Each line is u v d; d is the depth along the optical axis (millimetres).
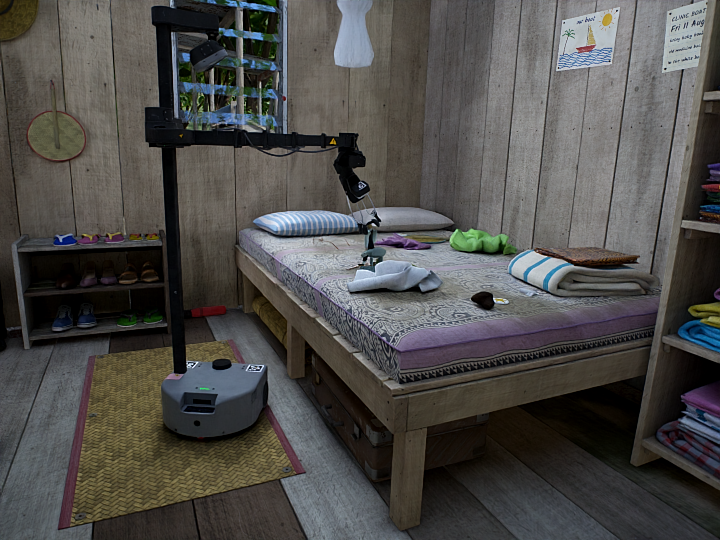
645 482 1518
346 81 3060
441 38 3091
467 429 1584
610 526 1328
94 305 2742
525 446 1703
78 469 1493
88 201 2619
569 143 2244
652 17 1835
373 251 1800
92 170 2595
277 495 1420
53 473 1474
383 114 3211
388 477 1503
